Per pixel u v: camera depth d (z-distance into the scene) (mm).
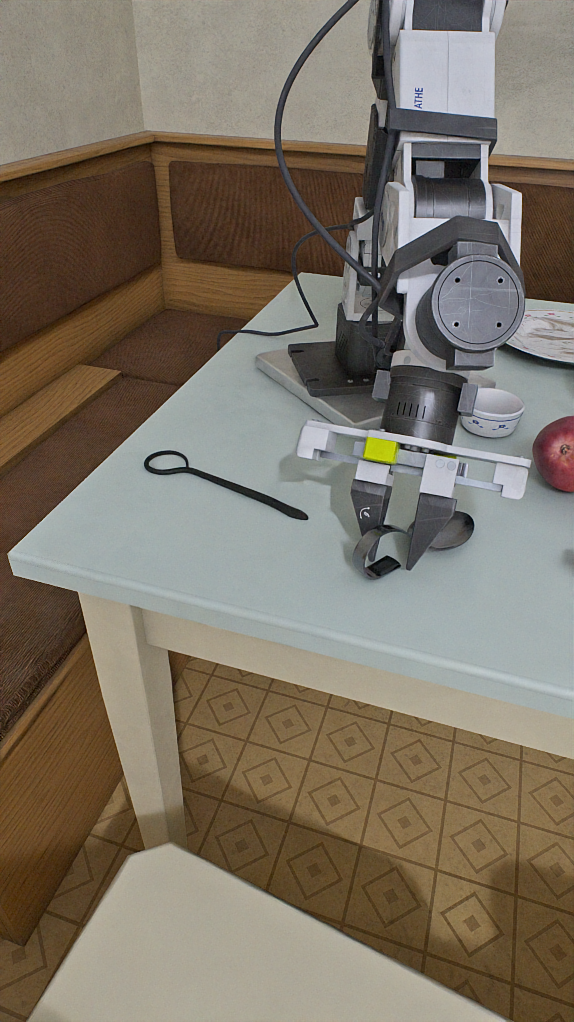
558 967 949
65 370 1453
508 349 864
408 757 1218
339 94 1433
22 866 903
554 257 1433
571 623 464
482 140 450
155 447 645
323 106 1455
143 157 1581
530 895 1027
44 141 1278
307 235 718
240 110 1512
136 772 728
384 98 543
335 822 1115
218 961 545
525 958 957
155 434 666
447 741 1247
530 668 430
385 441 460
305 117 1479
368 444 463
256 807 1134
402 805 1142
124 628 577
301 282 1074
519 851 1082
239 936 560
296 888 1028
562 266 1440
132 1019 512
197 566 504
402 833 1102
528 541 538
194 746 1227
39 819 922
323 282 1077
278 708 1300
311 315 827
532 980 935
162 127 1586
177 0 1426
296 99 1464
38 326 1283
